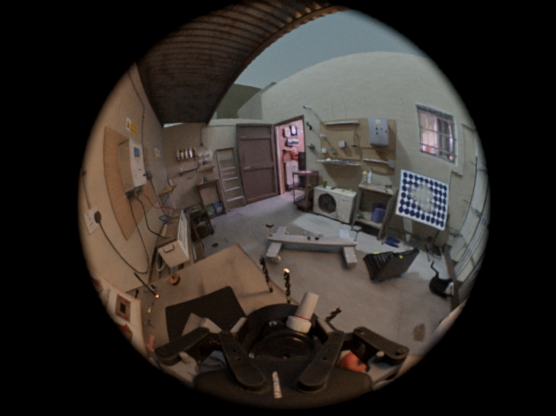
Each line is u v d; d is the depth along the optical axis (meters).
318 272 1.124
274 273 1.163
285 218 2.279
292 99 2.060
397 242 1.206
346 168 1.885
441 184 0.562
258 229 1.982
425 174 0.832
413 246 1.023
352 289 0.844
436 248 0.690
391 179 1.331
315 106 1.795
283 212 2.518
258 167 2.893
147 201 0.641
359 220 1.576
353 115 1.394
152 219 0.702
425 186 0.780
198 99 0.959
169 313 0.126
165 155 1.482
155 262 0.460
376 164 1.442
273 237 1.457
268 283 0.244
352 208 1.791
